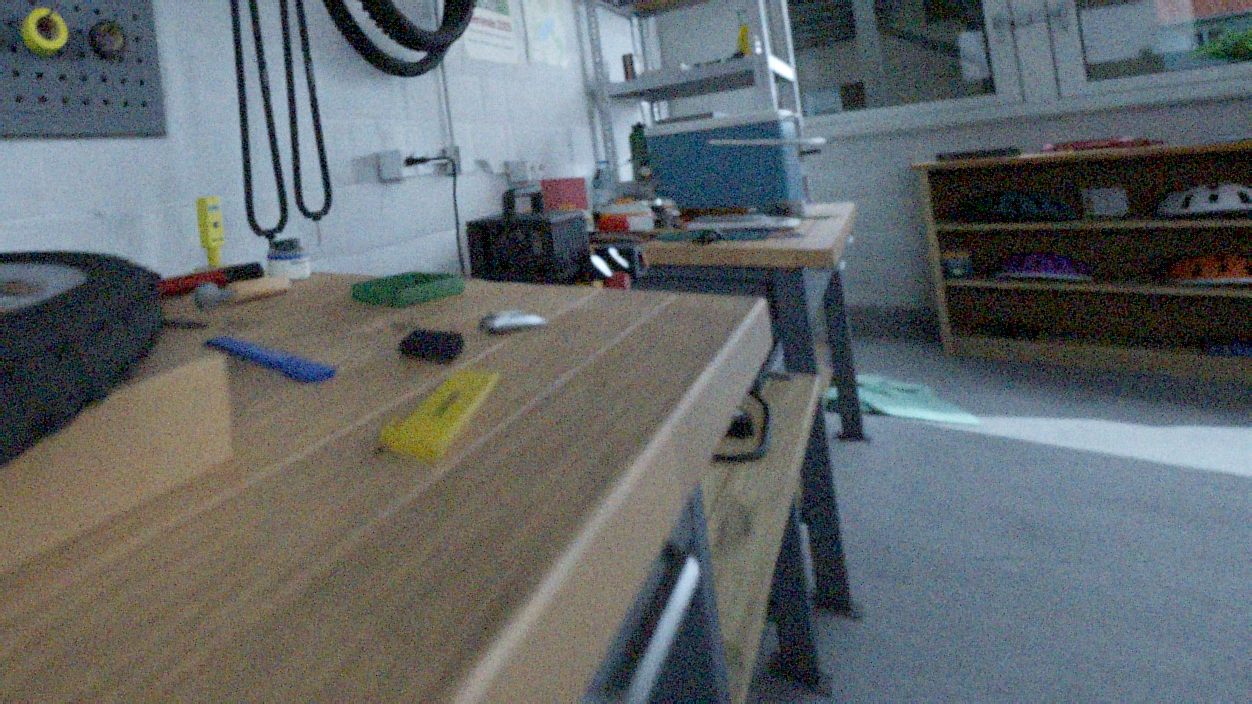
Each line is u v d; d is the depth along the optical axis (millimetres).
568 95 2018
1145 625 928
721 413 271
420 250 1307
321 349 370
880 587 1060
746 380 317
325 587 148
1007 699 832
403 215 1275
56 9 754
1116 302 1968
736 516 577
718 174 1570
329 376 311
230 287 562
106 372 164
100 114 781
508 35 1727
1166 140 1881
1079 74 2036
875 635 960
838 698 858
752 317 349
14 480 170
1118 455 1391
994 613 979
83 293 189
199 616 142
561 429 224
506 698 121
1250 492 1215
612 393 253
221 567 161
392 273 1229
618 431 217
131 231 823
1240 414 1517
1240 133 1784
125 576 161
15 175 722
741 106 2716
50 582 162
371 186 1210
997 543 1141
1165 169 1881
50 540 176
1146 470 1323
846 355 1589
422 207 1331
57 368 144
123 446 194
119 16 816
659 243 1219
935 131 2260
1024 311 2119
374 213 1206
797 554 886
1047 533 1155
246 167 862
